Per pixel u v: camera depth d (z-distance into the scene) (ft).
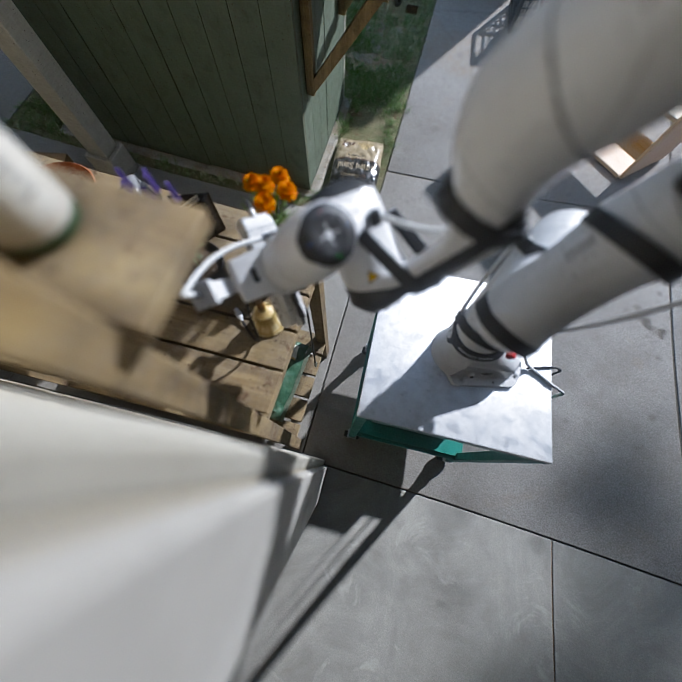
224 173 6.583
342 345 5.345
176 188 6.435
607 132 0.740
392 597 4.203
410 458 4.746
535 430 2.500
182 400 1.189
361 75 7.477
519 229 1.110
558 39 0.691
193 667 0.516
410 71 7.565
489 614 4.162
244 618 0.861
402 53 7.792
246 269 1.504
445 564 4.320
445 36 7.877
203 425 4.908
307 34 4.451
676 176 1.046
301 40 4.517
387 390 2.600
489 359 2.272
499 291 1.554
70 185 0.947
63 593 0.201
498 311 1.502
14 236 0.798
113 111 6.188
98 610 0.238
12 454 0.212
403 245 6.017
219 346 2.328
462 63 7.590
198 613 0.463
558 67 0.699
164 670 0.398
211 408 1.443
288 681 3.958
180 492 0.446
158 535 0.306
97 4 4.724
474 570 4.304
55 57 5.625
